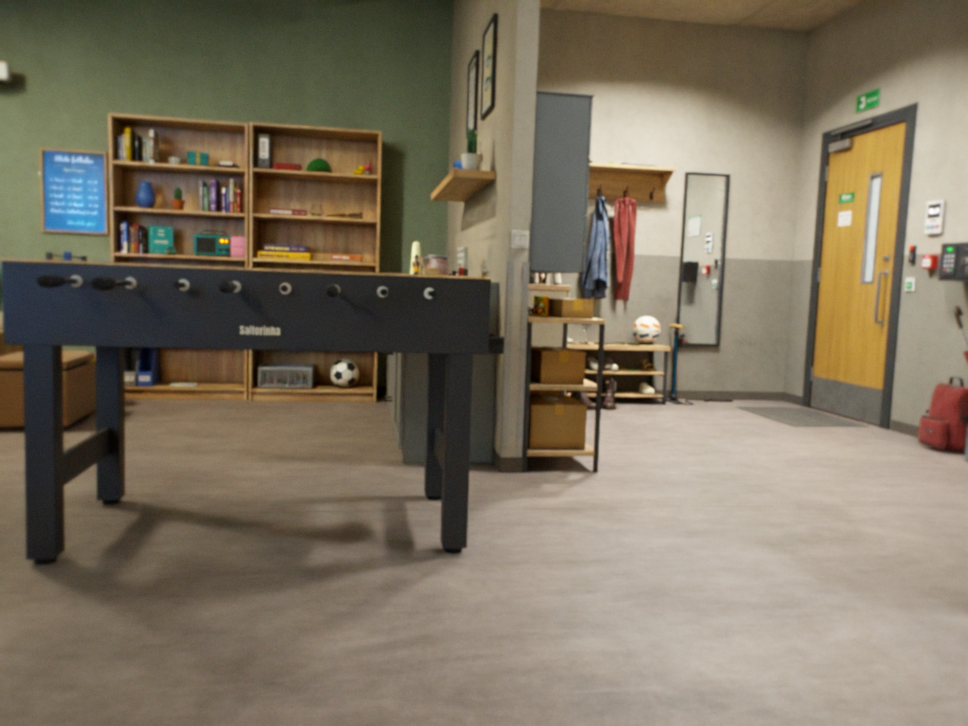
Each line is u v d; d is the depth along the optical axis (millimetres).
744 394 6807
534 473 3842
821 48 6426
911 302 5330
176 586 2304
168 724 1602
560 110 3732
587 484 3662
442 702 1713
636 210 6396
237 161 5939
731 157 6588
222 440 4375
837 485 3826
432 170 6200
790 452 4592
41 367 2381
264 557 2563
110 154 5534
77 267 2370
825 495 3624
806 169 6590
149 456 3935
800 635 2119
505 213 3833
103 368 3032
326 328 2505
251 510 3075
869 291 5765
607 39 6326
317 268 6107
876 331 5680
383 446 4355
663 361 6663
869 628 2184
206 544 2671
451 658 1914
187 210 5915
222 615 2117
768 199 6676
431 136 6174
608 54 6338
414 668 1858
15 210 5749
